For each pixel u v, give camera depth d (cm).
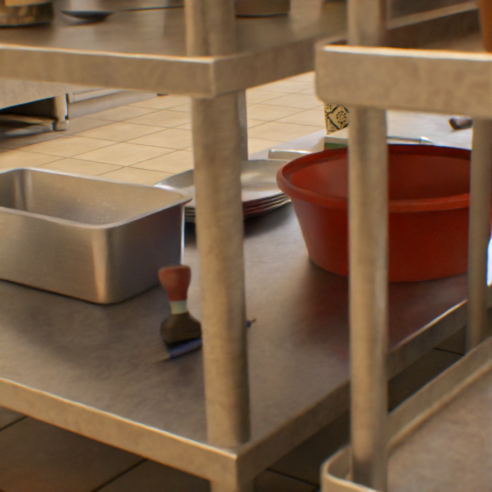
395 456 84.0
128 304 126.2
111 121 318.0
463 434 87.0
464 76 62.0
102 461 125.9
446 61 62.4
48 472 123.9
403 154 149.9
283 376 105.8
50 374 108.4
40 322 121.9
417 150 150.3
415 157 149.4
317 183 146.5
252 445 93.0
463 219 126.6
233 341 89.8
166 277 112.8
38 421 136.2
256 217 158.0
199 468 94.1
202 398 101.9
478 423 88.6
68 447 129.4
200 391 103.3
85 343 115.6
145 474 122.7
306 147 199.8
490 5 68.2
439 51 80.8
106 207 142.2
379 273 72.2
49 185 147.8
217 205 86.0
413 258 127.8
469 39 85.3
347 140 189.3
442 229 126.1
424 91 63.8
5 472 124.3
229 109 84.1
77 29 103.8
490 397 93.0
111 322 121.0
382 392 75.1
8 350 114.6
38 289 132.3
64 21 111.1
